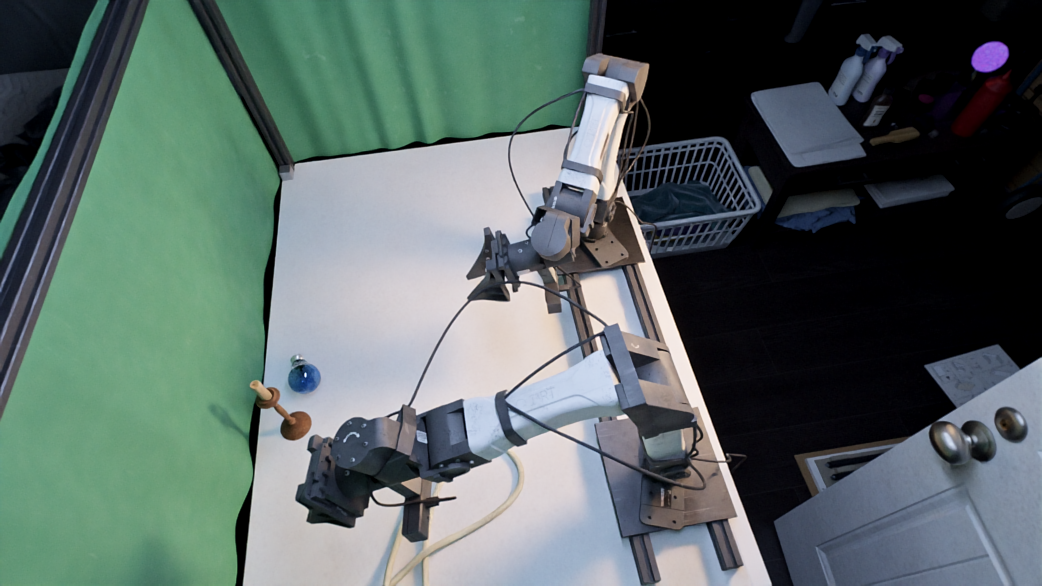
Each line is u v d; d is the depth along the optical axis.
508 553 0.955
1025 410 0.859
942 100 2.123
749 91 2.879
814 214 2.276
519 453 1.047
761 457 1.866
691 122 2.766
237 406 1.050
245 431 1.069
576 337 1.177
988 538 0.958
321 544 0.972
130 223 0.795
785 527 1.669
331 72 1.306
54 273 0.589
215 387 0.979
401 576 0.929
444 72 1.353
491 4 1.234
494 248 0.944
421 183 1.433
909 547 1.148
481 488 1.015
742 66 2.990
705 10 2.793
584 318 1.168
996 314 2.135
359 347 1.179
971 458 0.966
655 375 0.649
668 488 0.961
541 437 1.063
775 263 2.291
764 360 2.057
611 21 2.759
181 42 1.053
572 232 0.914
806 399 1.972
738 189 2.405
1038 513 0.853
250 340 1.122
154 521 0.763
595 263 1.235
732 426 1.926
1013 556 0.902
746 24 2.895
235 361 1.046
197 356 0.932
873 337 2.096
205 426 0.914
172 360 0.861
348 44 1.255
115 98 0.742
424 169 1.460
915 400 1.960
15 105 1.793
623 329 1.185
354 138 1.464
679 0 2.728
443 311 1.222
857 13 3.214
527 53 1.339
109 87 0.741
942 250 2.303
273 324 1.216
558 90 1.446
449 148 1.500
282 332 1.204
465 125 1.485
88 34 0.788
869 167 2.016
